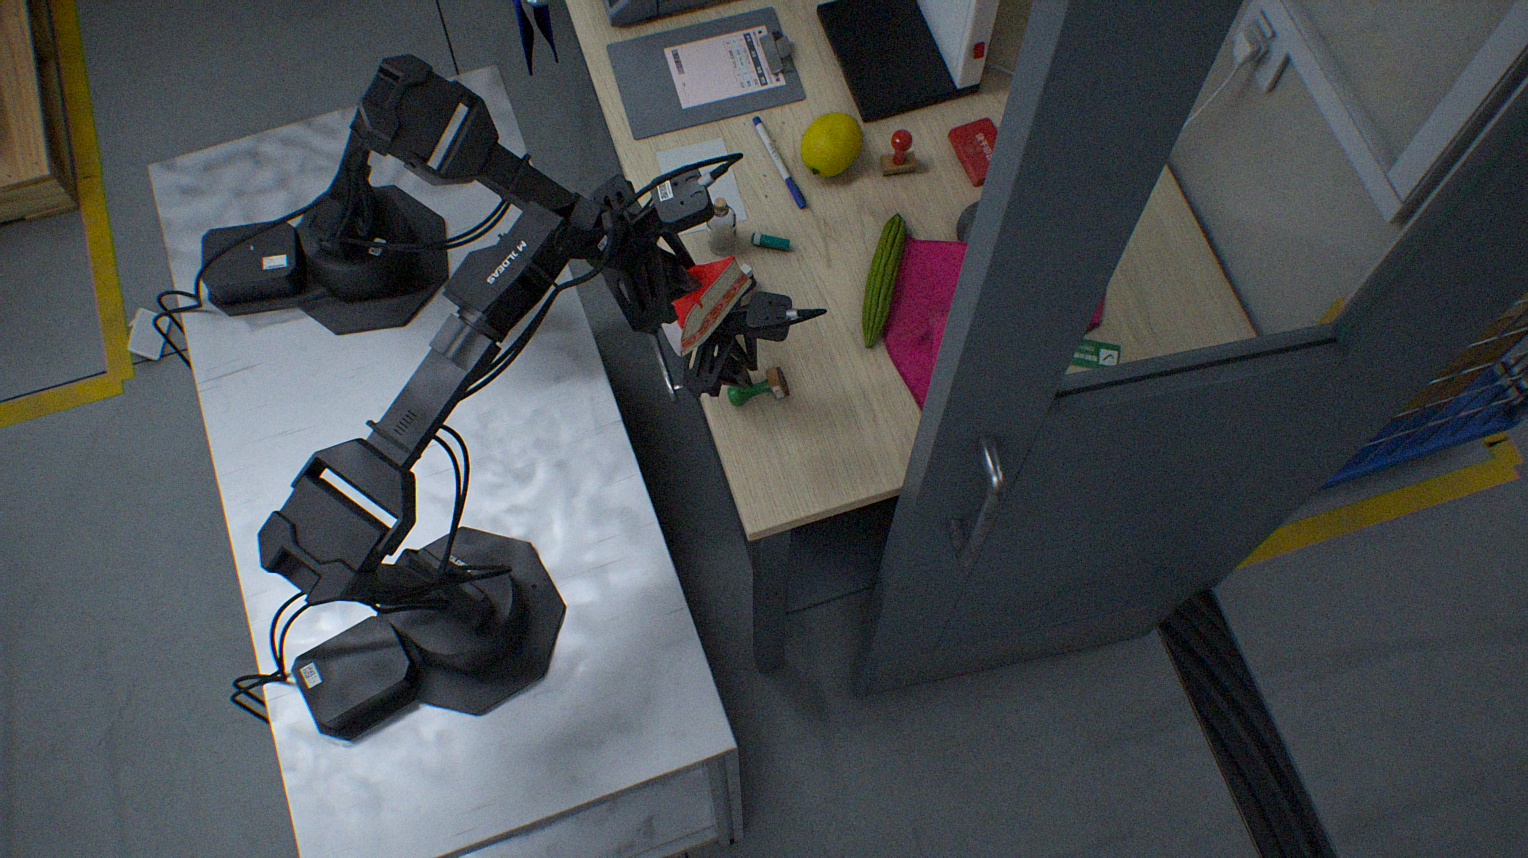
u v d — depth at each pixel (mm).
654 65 1918
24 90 2732
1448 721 2354
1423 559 2468
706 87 1902
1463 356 2168
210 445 1659
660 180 1154
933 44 1911
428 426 1160
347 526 1146
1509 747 2336
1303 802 2302
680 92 1899
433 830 1481
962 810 2299
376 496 1148
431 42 2929
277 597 1584
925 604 1885
